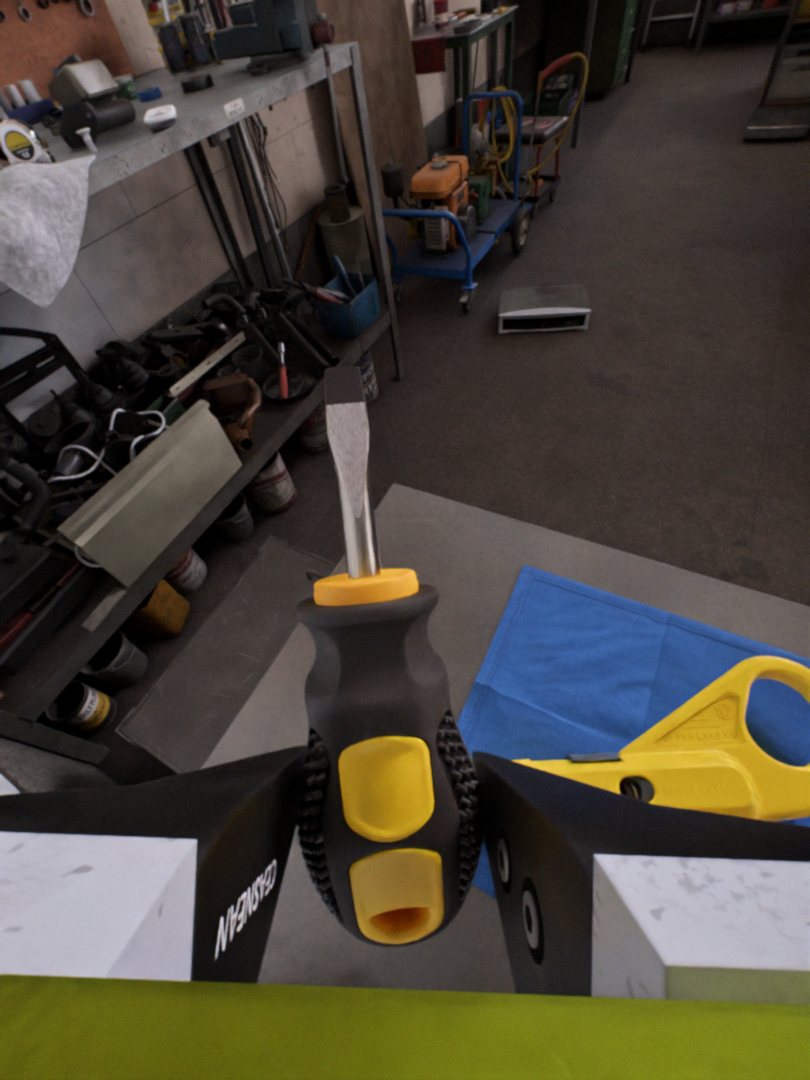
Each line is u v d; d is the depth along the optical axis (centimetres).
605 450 155.4
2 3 111.8
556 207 279.3
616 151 321.1
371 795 7.3
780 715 22.9
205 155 164.3
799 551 123.6
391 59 221.3
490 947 19.4
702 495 138.9
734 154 288.5
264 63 109.9
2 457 120.9
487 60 325.4
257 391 137.8
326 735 7.8
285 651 29.0
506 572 30.1
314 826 7.7
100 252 149.1
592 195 282.3
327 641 8.1
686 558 127.2
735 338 180.8
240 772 7.1
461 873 7.7
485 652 27.1
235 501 154.5
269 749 25.6
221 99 96.3
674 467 146.8
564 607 28.0
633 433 158.2
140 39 141.2
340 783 7.5
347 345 160.8
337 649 7.8
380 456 169.6
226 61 134.0
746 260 213.4
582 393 174.4
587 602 28.0
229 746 26.0
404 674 7.8
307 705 8.2
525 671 26.0
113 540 102.6
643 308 202.2
